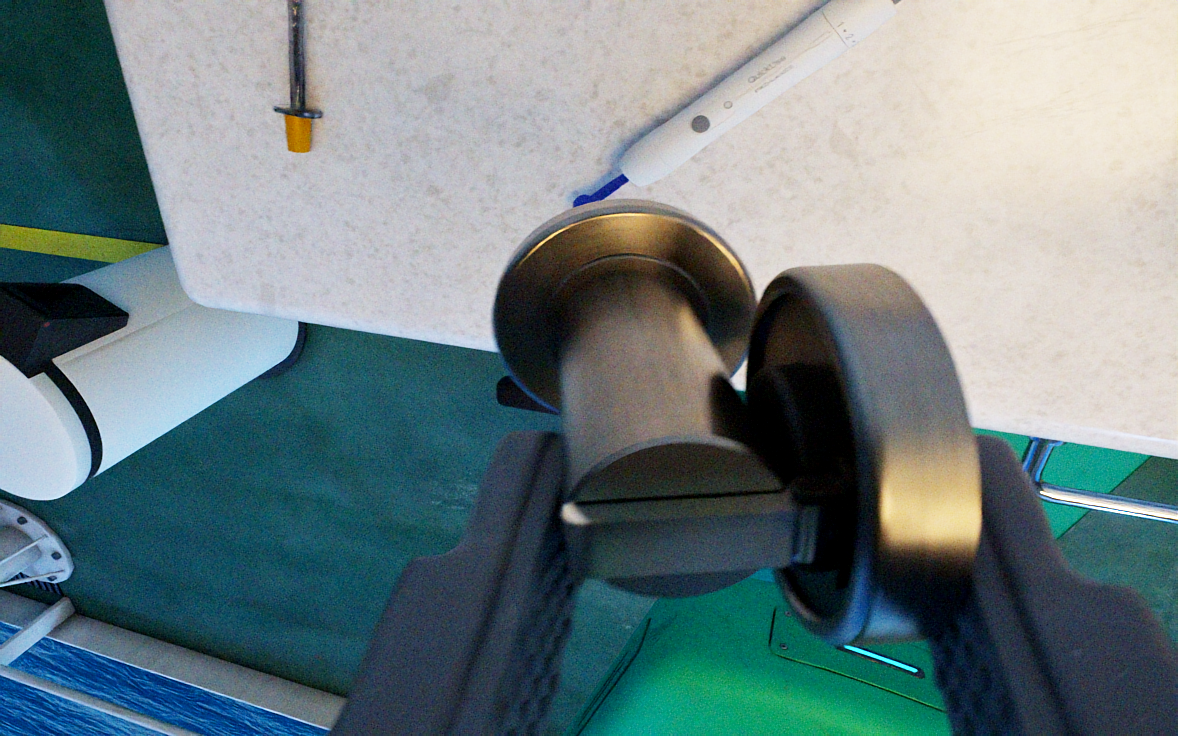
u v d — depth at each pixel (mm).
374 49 305
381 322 379
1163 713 57
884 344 71
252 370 1119
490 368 1130
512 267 131
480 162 317
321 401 1277
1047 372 291
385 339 1163
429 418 1222
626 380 88
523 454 94
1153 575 977
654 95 281
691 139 270
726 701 405
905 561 68
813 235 291
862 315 73
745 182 288
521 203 321
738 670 407
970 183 264
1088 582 68
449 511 1324
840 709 391
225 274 393
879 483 67
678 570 77
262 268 383
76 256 1276
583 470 77
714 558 77
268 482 1439
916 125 260
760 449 77
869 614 72
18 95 1132
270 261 379
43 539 1790
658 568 77
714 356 103
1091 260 265
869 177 274
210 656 1882
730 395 89
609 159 299
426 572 78
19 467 875
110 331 890
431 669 67
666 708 423
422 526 1367
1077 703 58
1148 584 986
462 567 78
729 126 267
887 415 67
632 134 291
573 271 130
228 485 1483
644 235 129
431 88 306
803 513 75
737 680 403
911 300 75
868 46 252
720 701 406
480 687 66
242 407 1348
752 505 75
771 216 292
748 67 254
